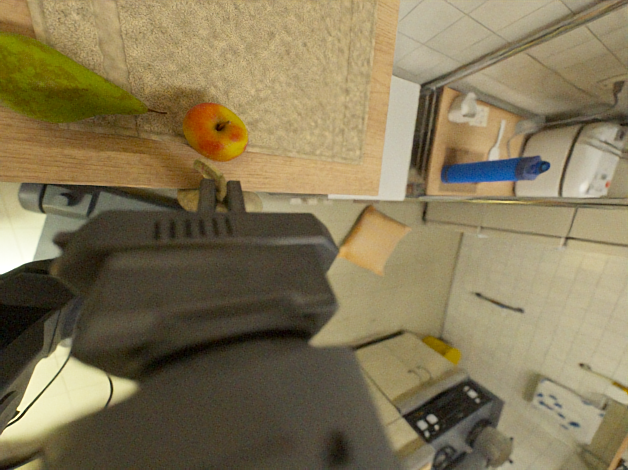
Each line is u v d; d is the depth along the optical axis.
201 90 0.238
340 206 1.452
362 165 0.356
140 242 0.081
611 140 0.763
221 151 0.217
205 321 0.064
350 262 1.613
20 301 0.378
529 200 0.486
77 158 0.212
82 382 1.063
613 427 1.409
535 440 1.638
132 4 0.200
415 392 1.399
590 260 1.439
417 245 1.895
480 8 0.415
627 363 1.340
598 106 0.809
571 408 1.507
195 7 0.219
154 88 0.221
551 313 1.629
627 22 0.435
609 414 1.420
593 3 0.396
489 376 2.044
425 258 1.989
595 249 0.998
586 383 1.499
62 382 1.028
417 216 1.802
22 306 0.371
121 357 0.065
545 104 0.808
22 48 0.148
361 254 1.468
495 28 0.461
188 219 0.096
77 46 0.192
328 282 0.094
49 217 0.754
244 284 0.082
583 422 1.462
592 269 1.435
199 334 0.061
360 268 1.671
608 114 0.877
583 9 0.409
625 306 1.330
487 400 1.384
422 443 1.109
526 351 1.780
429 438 1.152
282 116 0.280
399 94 0.636
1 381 0.265
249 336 0.068
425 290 2.115
